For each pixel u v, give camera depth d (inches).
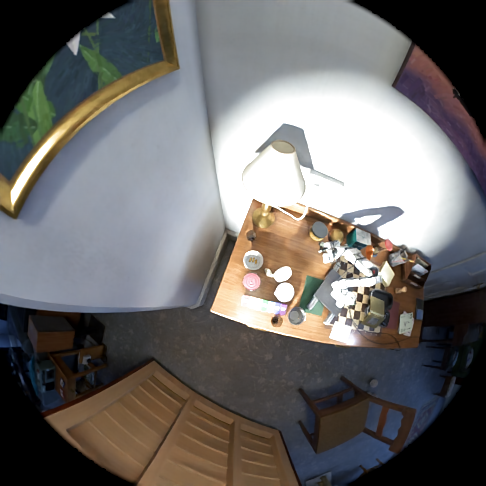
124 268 12.60
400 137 9.15
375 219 22.39
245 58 8.82
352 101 9.22
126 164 9.28
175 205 18.74
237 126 17.58
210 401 34.71
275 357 43.45
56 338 20.39
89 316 44.40
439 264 20.32
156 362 39.08
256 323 22.35
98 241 8.91
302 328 21.93
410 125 7.20
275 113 14.30
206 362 42.51
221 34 6.39
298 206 27.77
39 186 3.37
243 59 8.97
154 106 8.79
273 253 26.52
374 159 13.63
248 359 43.28
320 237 25.52
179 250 23.89
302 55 7.06
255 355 43.82
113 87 4.58
